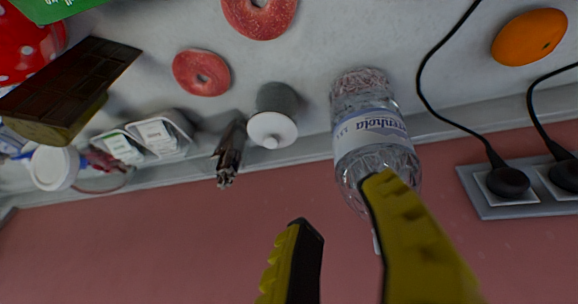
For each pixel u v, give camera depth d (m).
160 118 0.374
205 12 0.287
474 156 0.345
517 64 0.283
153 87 0.389
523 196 0.283
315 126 0.454
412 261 0.056
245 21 0.269
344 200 0.374
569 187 0.265
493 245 0.272
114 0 0.280
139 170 0.611
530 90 0.335
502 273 0.254
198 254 0.406
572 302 0.224
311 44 0.316
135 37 0.317
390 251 0.064
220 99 0.405
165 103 0.418
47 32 0.272
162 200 0.530
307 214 0.381
